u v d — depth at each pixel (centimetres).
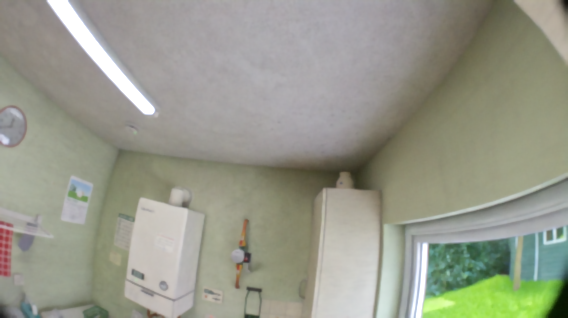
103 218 135.4
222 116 88.4
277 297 108.8
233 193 141.9
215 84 68.1
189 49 53.2
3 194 44.9
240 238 122.5
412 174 66.7
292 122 86.7
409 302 60.8
